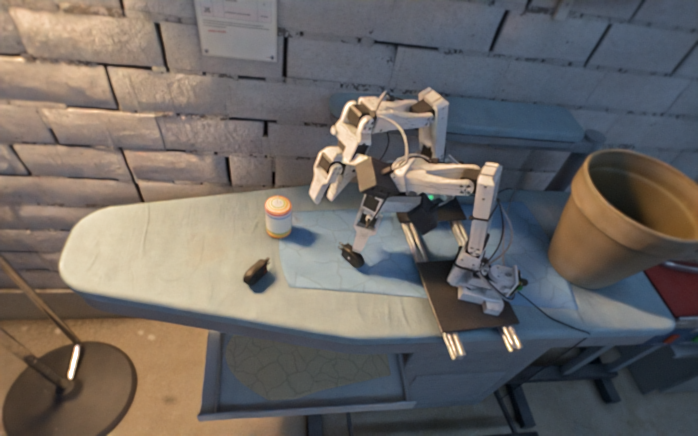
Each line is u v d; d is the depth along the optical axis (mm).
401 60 883
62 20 753
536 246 884
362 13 797
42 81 839
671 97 1036
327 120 985
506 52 893
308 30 813
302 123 985
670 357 1641
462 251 648
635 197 812
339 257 780
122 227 745
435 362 1108
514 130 850
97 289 663
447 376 1202
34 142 959
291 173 1111
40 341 1511
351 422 1395
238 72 865
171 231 757
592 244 721
